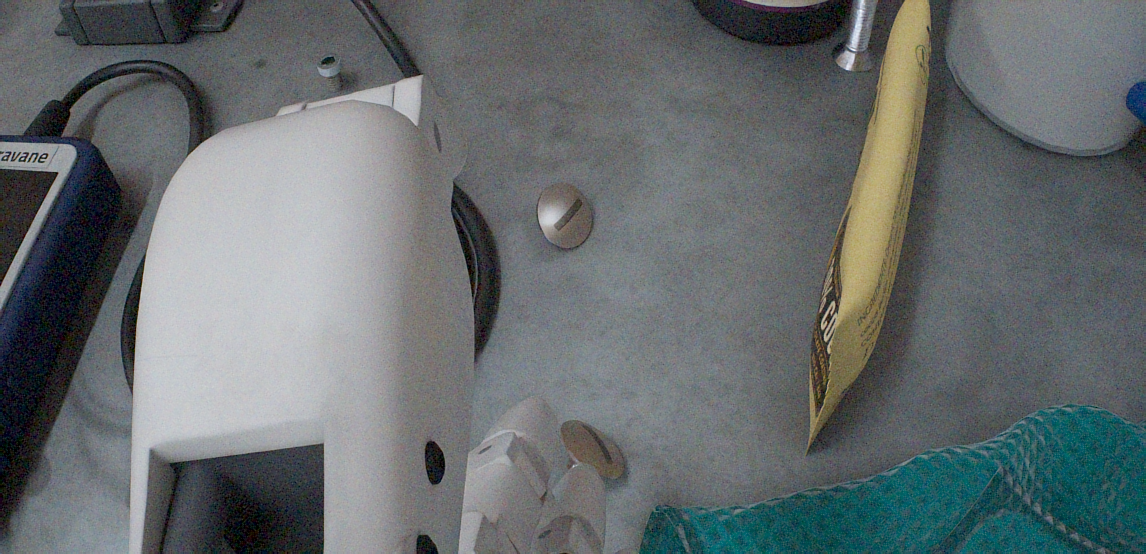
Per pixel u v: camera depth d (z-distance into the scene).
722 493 0.258
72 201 0.295
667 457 0.266
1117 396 0.266
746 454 0.265
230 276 0.052
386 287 0.053
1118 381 0.269
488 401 0.279
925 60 0.282
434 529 0.052
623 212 0.317
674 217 0.315
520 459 0.160
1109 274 0.293
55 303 0.287
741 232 0.310
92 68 0.381
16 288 0.272
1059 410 0.248
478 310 0.290
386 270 0.053
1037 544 0.228
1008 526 0.230
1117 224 0.305
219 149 0.060
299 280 0.051
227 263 0.053
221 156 0.059
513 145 0.337
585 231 0.310
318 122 0.060
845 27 0.368
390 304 0.053
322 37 0.378
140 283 0.303
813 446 0.265
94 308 0.304
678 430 0.270
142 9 0.367
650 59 0.360
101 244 0.314
